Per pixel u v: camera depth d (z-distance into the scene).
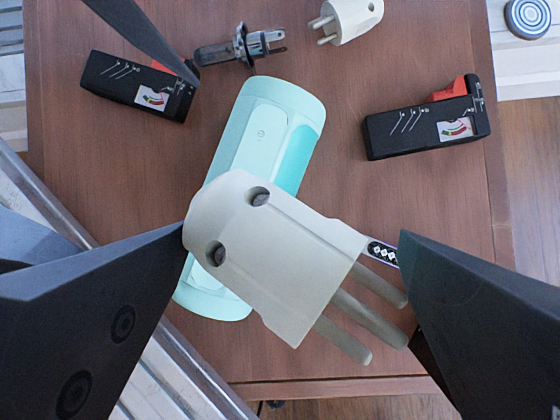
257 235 0.081
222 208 0.085
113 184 0.319
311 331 0.298
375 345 0.292
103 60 0.299
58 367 0.054
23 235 0.083
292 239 0.080
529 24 0.543
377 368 0.292
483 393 0.063
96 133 0.322
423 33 0.299
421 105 0.273
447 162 0.293
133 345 0.075
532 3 0.544
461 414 0.069
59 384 0.055
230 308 0.234
